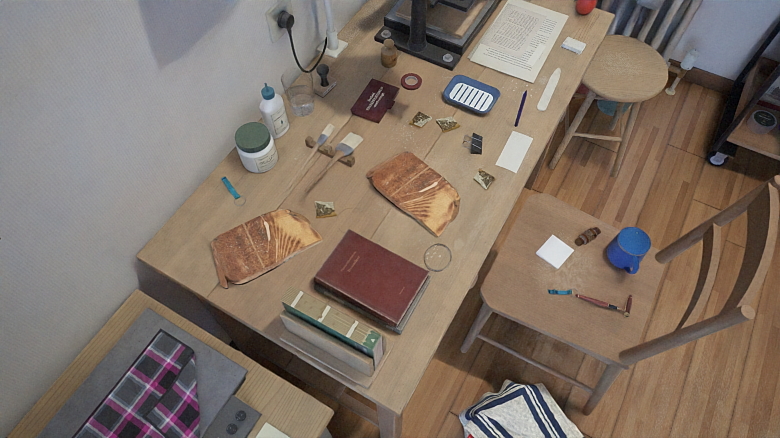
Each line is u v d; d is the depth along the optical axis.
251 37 1.154
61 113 0.828
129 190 1.029
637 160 2.176
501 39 1.407
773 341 1.790
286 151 1.230
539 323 1.353
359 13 1.472
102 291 1.086
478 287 1.896
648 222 2.027
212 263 1.085
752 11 2.056
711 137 2.234
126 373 1.007
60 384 1.042
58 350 1.047
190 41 1.002
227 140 1.239
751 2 2.034
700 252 1.961
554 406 1.579
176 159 1.111
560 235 1.483
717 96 2.351
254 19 1.137
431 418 1.671
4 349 0.929
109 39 0.846
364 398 1.704
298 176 1.194
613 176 2.127
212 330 1.582
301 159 1.218
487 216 1.137
